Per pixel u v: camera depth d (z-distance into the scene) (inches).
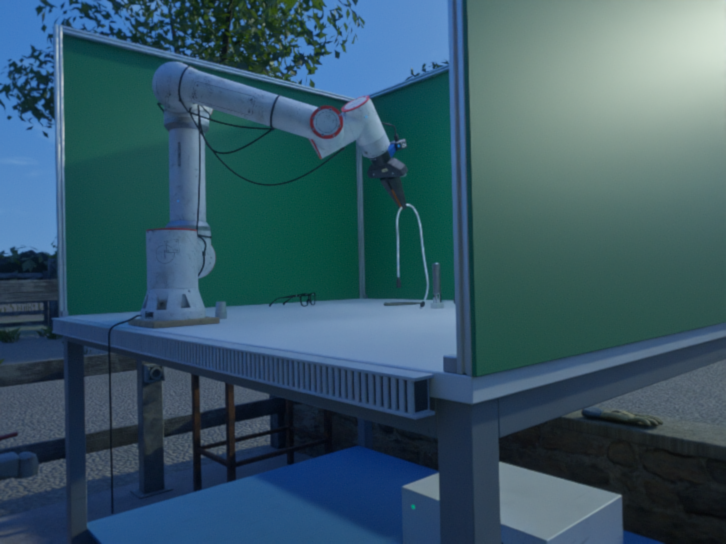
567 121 27.71
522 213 24.94
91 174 74.42
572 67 28.16
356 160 104.84
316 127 52.47
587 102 29.09
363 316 58.08
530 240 25.31
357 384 26.19
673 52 36.91
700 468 67.76
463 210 22.91
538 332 25.57
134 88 78.37
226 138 87.48
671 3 36.88
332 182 101.08
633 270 32.21
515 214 24.58
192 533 68.85
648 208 33.76
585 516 52.02
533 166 25.61
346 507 75.51
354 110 56.40
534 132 25.73
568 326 27.32
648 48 34.30
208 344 37.48
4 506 103.14
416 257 94.78
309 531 68.63
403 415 23.90
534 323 25.37
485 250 23.11
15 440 146.63
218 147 86.55
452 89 23.27
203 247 57.05
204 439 143.39
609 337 30.09
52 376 100.25
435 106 91.25
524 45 25.36
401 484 83.34
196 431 107.15
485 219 23.16
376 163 60.07
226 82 52.86
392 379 24.43
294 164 95.76
